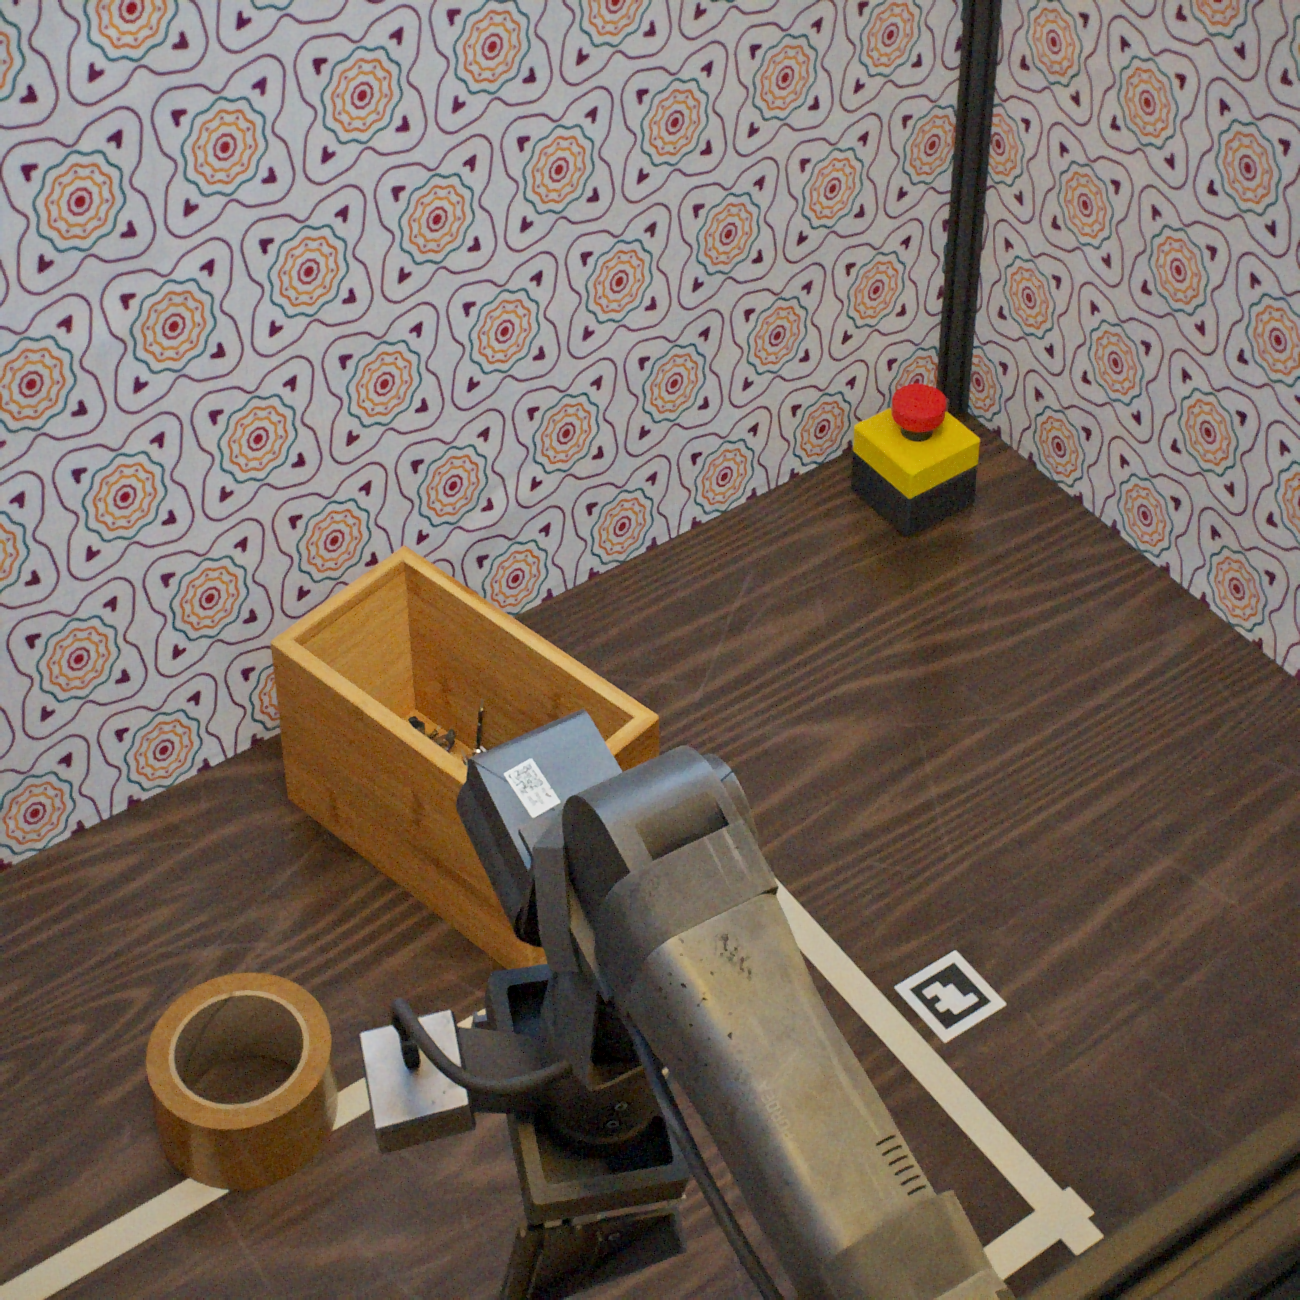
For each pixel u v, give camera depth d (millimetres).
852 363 1900
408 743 1536
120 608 1591
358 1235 1432
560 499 1782
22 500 1507
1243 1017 1541
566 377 1728
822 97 1746
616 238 1694
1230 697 1744
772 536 1873
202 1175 1452
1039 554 1856
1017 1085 1505
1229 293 1684
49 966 1578
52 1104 1500
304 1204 1448
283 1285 1409
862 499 1903
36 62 1374
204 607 1633
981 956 1578
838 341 1878
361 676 1673
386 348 1620
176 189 1467
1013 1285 1405
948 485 1867
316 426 1616
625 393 1770
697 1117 1490
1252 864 1632
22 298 1440
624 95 1637
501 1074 1065
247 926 1600
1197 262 1700
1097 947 1582
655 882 935
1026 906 1607
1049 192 1806
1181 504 1799
